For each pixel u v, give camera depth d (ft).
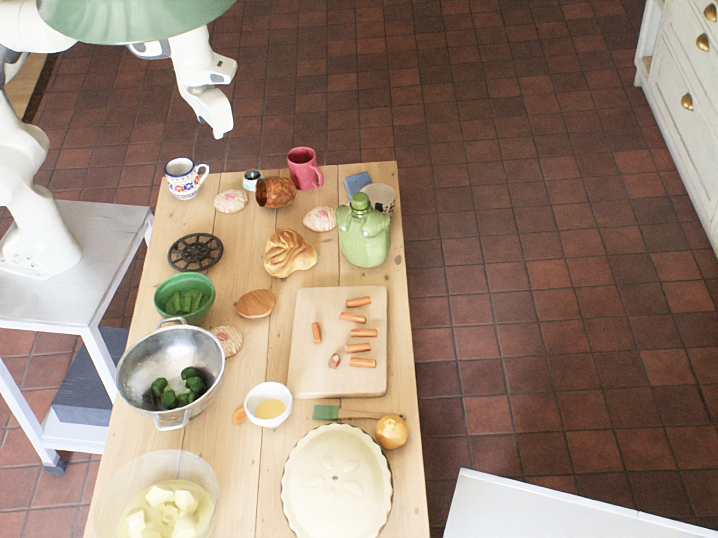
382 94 14.288
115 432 6.421
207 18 4.490
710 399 9.751
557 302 10.875
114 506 6.001
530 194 12.315
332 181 8.246
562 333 10.526
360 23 15.879
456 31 15.448
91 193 13.021
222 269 7.522
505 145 13.124
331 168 8.384
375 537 5.481
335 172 8.337
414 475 5.989
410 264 11.518
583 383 10.000
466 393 10.008
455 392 10.028
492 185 12.509
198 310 6.820
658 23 13.117
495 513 6.245
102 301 7.724
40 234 7.685
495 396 9.953
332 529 5.484
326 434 5.995
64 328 7.603
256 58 15.312
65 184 13.210
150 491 5.767
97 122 14.279
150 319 7.174
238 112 14.220
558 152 12.915
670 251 11.351
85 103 14.680
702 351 10.210
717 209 10.655
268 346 6.893
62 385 9.186
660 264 11.204
